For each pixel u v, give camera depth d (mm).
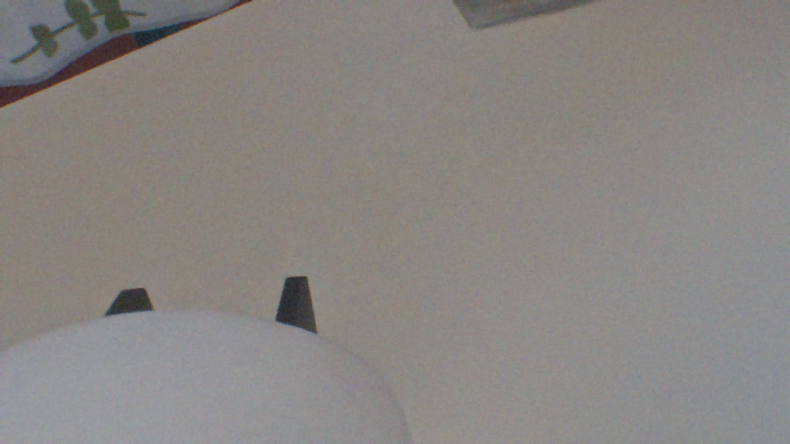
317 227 276
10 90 1780
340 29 361
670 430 210
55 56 357
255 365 65
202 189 296
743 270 243
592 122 298
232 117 325
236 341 68
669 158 280
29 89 1774
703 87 305
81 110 340
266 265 266
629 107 302
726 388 217
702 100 300
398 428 72
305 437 59
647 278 245
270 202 287
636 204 267
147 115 332
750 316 232
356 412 66
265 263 267
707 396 216
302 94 330
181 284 265
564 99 309
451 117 309
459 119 308
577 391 221
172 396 58
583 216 266
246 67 348
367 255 265
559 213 268
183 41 369
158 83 347
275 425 58
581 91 311
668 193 269
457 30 350
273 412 60
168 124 326
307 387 65
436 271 256
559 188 276
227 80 343
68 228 290
